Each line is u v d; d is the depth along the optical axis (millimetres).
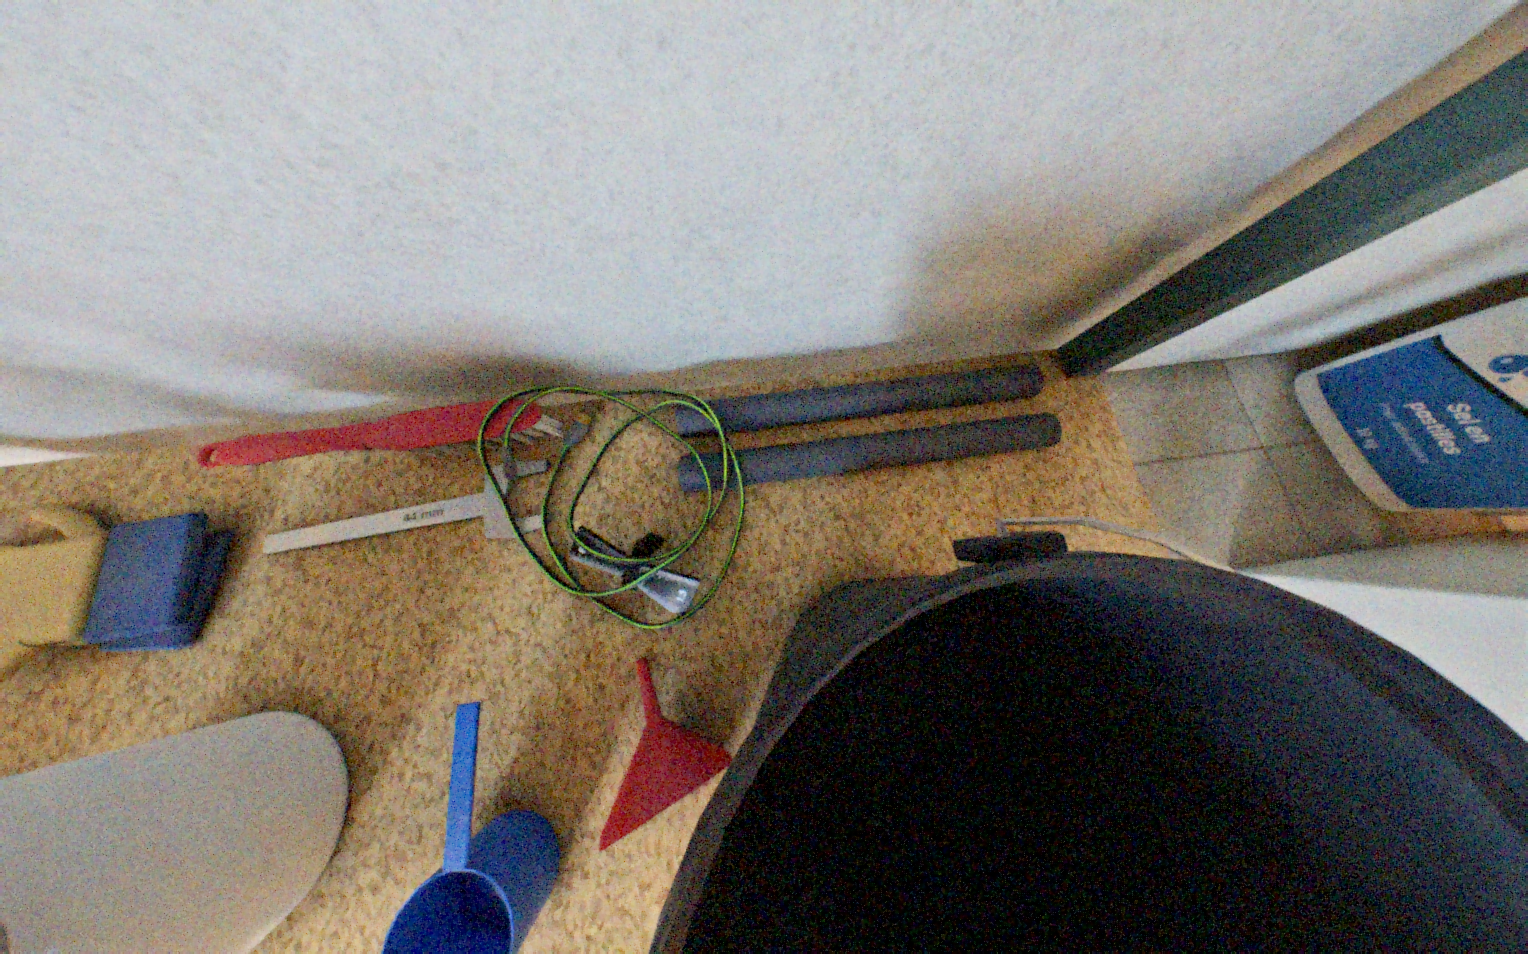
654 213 212
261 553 340
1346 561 496
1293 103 197
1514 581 356
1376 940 131
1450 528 558
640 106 159
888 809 295
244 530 345
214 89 137
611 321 306
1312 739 136
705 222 222
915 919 231
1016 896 230
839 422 385
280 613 327
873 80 161
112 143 148
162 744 244
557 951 271
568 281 255
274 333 267
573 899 279
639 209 208
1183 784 186
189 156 156
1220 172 236
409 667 318
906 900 241
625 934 274
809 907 211
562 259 235
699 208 212
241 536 344
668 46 141
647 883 283
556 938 273
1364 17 162
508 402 324
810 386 395
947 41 151
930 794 298
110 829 195
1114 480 374
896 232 250
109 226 179
